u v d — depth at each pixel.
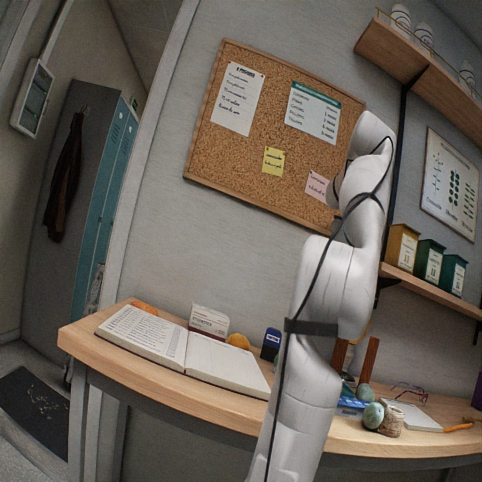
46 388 1.643
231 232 1.091
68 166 1.909
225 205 1.091
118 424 0.971
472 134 1.159
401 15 1.011
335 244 0.377
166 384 0.519
